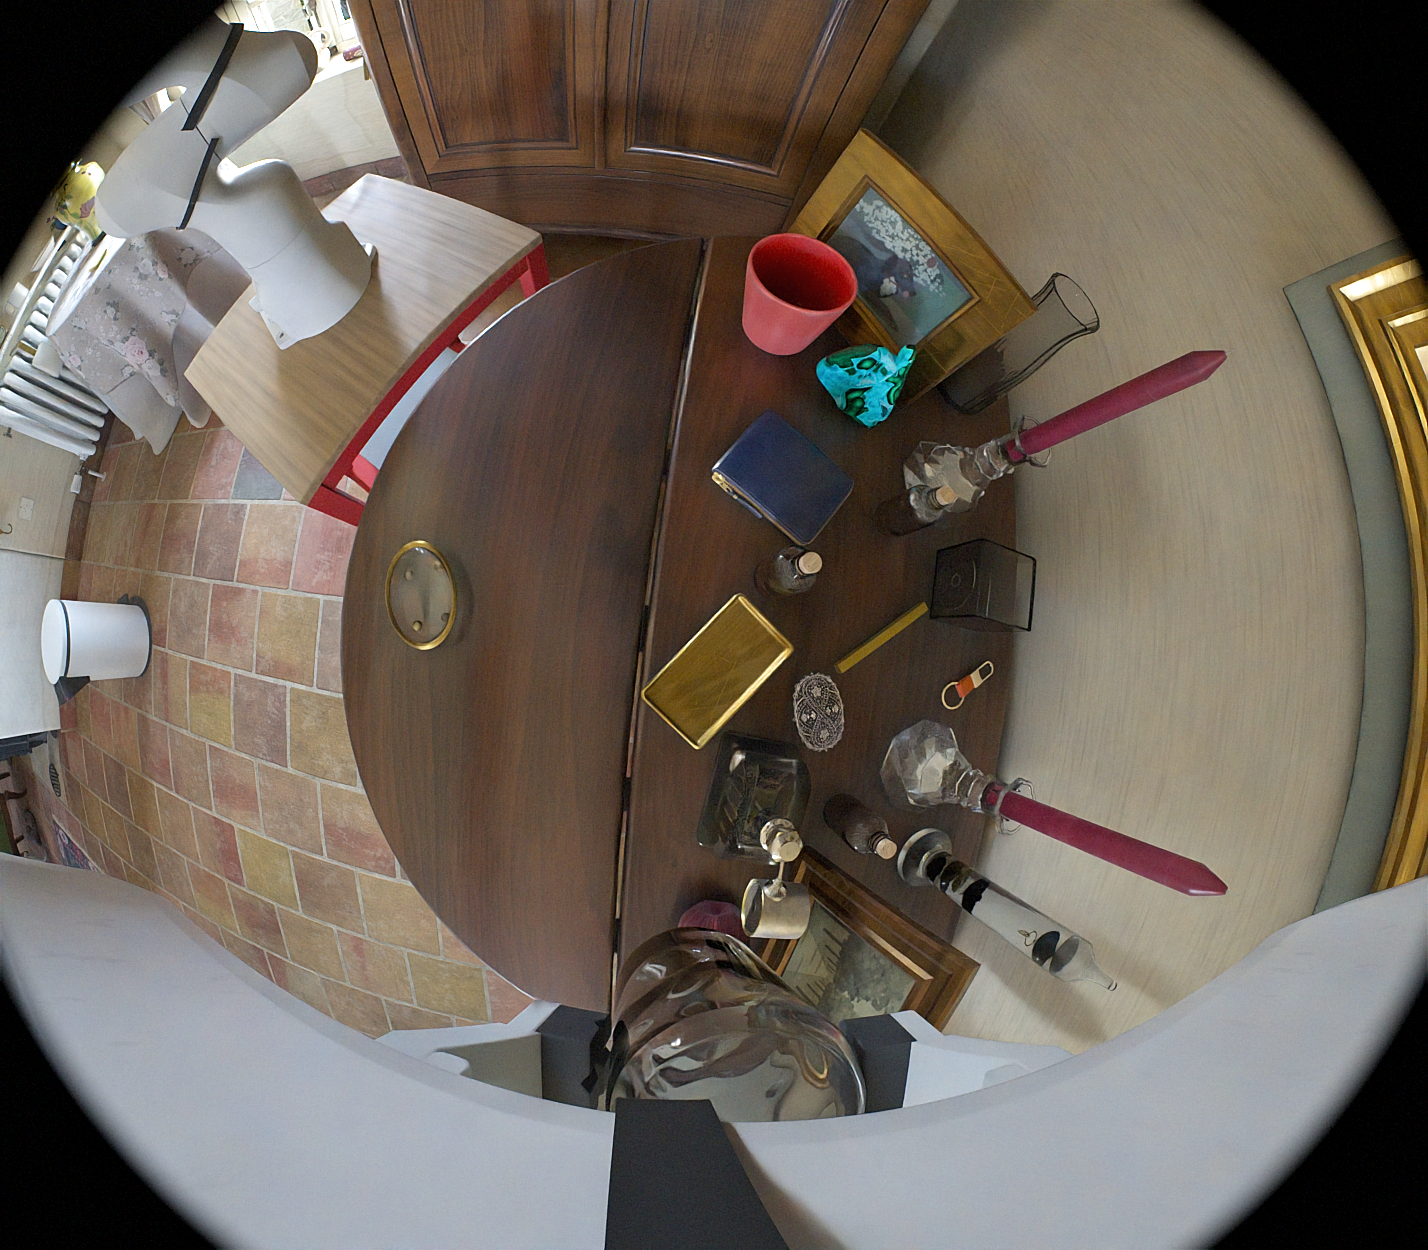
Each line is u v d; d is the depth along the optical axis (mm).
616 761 398
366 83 471
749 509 414
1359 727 88
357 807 971
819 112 544
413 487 369
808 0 271
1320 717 132
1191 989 168
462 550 378
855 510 441
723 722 402
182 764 831
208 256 500
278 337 351
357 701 357
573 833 390
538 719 387
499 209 842
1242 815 188
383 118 658
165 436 786
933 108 561
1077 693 405
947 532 460
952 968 238
